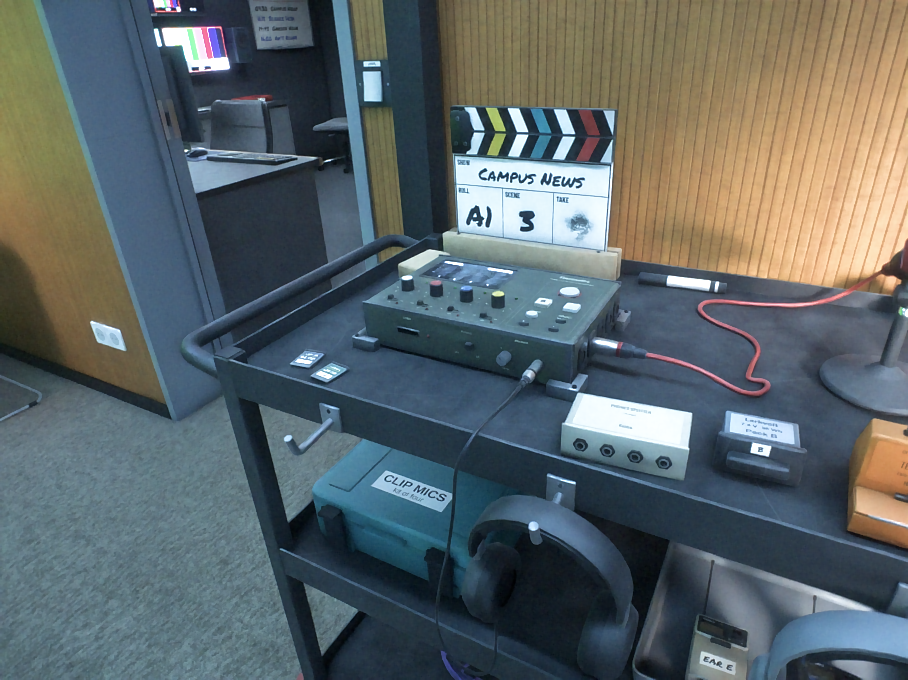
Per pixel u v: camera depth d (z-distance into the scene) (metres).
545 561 0.878
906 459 0.466
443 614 0.805
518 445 0.561
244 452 0.809
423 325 0.744
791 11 0.806
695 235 0.998
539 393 0.684
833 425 0.609
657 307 0.877
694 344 0.772
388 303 0.770
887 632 0.410
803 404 0.644
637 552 0.886
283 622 1.404
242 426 0.782
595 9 0.921
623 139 0.987
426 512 0.846
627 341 0.787
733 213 0.954
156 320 2.005
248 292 2.496
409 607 0.817
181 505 1.772
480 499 0.863
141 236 1.899
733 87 0.878
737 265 0.986
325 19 6.000
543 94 1.018
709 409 0.643
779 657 0.457
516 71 1.023
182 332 2.105
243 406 0.769
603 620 0.544
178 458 1.973
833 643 0.422
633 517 0.529
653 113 0.947
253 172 2.475
